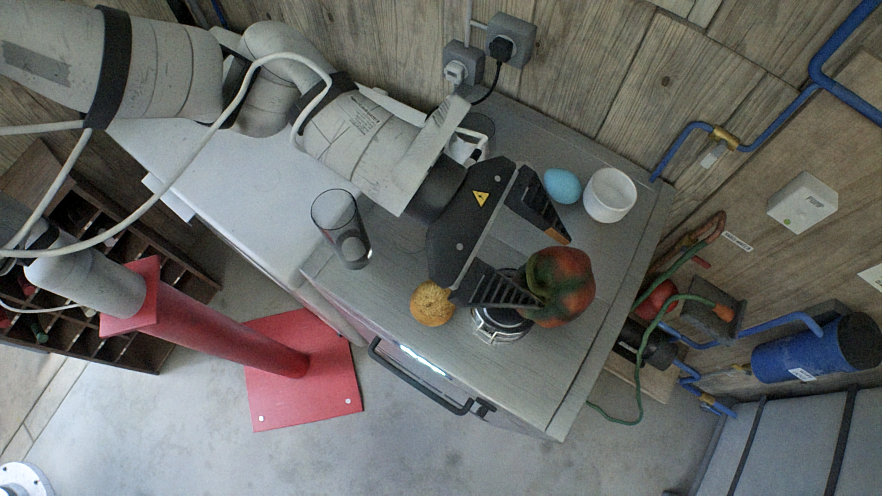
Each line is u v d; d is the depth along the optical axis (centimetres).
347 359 150.7
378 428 141.2
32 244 38.1
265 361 112.4
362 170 30.6
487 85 85.8
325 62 30.7
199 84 23.2
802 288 68.8
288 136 90.2
